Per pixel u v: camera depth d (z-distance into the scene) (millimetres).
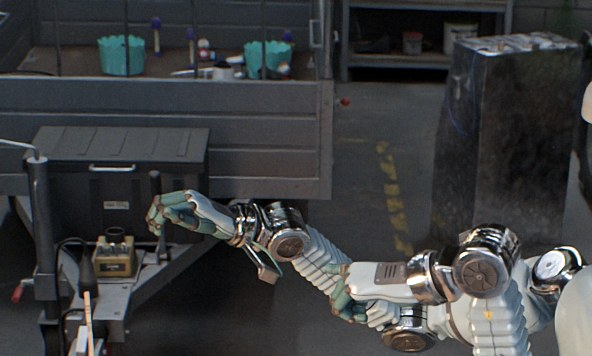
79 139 3606
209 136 3720
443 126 4792
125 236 3485
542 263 1899
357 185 5510
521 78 4572
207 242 3726
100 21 5295
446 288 1359
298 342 4125
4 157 3841
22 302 4273
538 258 1922
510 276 1331
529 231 4922
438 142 4849
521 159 4740
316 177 3986
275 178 3969
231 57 5198
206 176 3715
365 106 6614
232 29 5373
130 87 3782
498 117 4593
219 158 3921
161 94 3803
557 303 1816
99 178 3497
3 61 4700
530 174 4797
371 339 4175
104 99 3790
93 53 5226
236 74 4963
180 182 3527
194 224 1674
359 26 7190
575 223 5249
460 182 4768
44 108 3782
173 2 5289
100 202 3531
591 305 1731
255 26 5381
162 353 4000
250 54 4944
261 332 4174
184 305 4325
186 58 5229
